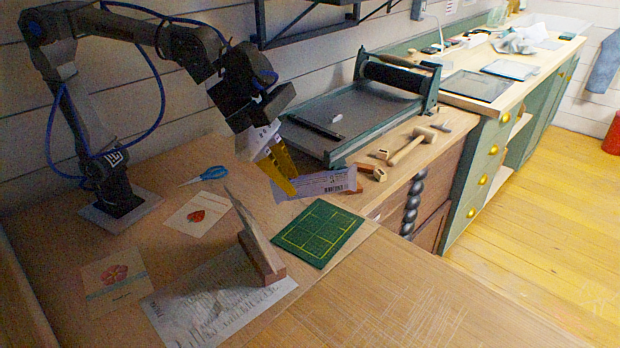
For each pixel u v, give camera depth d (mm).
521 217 2167
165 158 1029
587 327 1570
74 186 912
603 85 2672
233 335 586
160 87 638
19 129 777
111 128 922
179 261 715
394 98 1358
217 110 1143
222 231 785
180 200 873
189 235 775
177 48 538
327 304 635
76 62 804
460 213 1705
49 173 857
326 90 1509
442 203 1584
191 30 541
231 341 578
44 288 659
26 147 800
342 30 1428
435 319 611
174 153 1051
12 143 777
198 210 841
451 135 1229
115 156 764
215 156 1038
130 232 781
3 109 741
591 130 2985
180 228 790
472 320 609
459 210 1662
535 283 1766
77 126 673
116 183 779
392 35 1708
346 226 794
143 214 820
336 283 672
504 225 2109
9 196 814
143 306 629
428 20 1903
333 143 1078
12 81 733
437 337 584
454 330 594
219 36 567
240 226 798
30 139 800
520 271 1828
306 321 608
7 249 638
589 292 1721
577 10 2722
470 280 678
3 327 390
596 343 1508
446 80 1541
